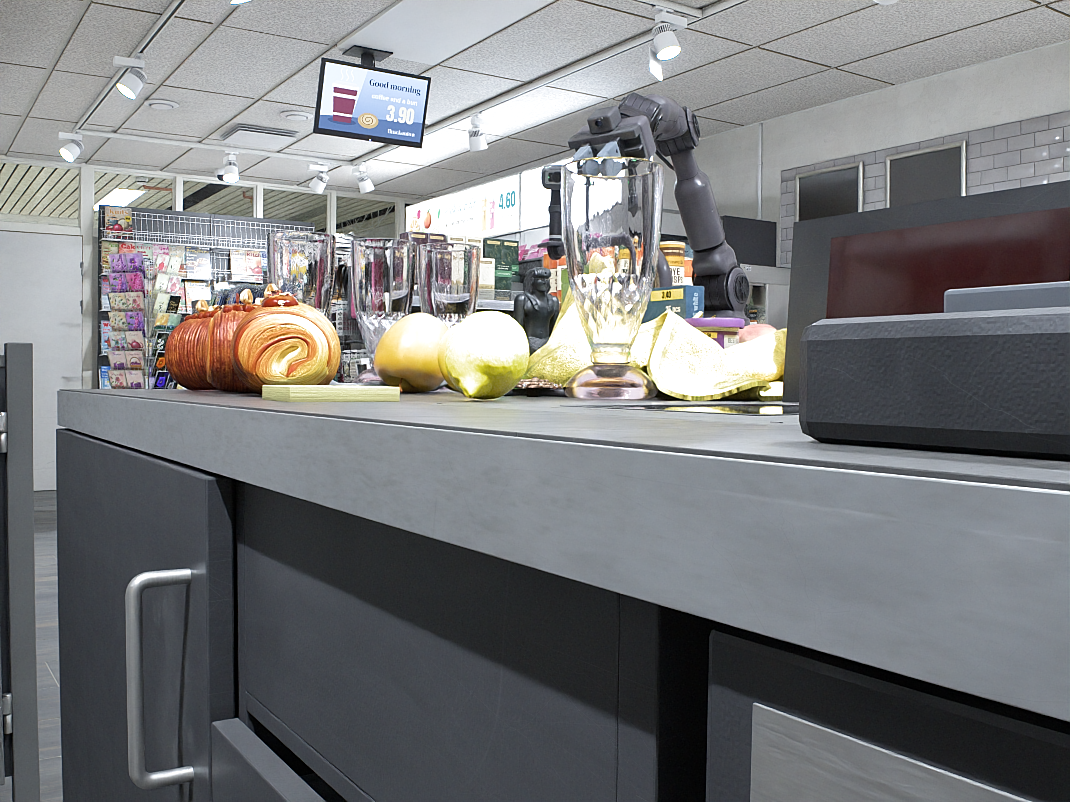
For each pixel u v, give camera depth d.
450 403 0.660
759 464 0.231
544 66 5.534
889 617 0.201
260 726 0.612
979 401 0.232
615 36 5.027
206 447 0.614
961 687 0.187
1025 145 5.114
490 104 6.231
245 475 0.549
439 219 8.157
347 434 0.430
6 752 2.024
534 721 0.339
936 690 0.202
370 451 0.410
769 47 5.157
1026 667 0.176
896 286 0.713
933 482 0.192
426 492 0.369
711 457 0.244
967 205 0.670
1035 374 0.220
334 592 0.486
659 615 0.286
